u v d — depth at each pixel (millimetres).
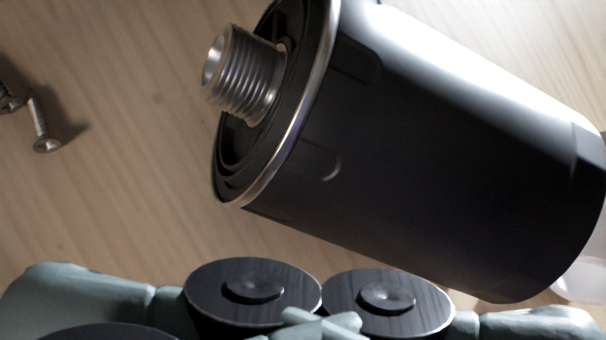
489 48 351
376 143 213
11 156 229
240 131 250
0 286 219
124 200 244
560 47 379
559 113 250
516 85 243
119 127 249
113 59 253
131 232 243
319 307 86
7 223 224
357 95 206
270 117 224
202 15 274
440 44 227
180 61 266
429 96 217
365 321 84
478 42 348
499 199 235
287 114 208
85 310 83
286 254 271
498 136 229
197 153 261
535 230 244
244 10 284
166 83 261
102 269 236
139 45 259
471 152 225
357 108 207
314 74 198
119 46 255
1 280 220
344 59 204
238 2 284
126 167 247
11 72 234
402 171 220
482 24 352
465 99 224
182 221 253
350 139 210
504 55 356
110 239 239
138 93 255
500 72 242
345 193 221
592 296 329
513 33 363
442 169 223
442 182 225
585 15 396
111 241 239
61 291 84
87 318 83
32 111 232
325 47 199
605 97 390
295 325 80
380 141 213
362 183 219
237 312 83
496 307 319
